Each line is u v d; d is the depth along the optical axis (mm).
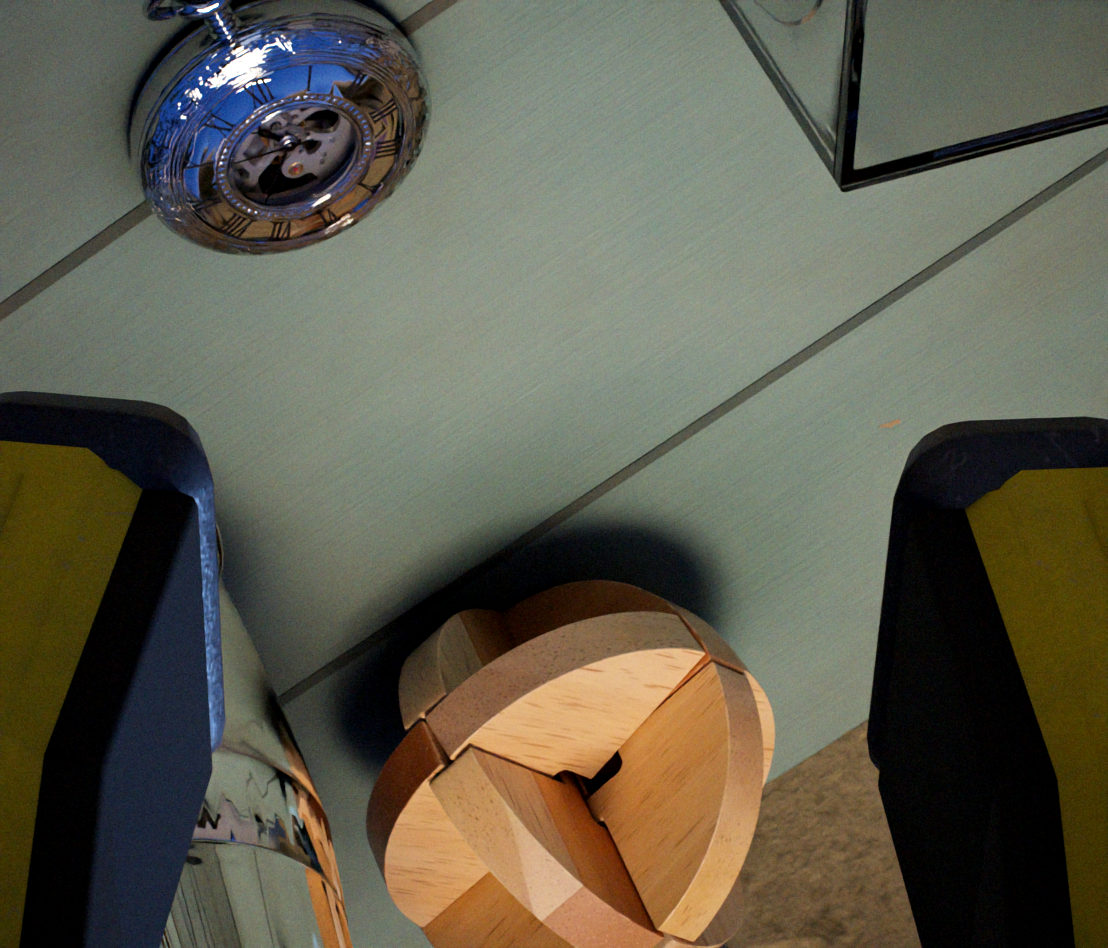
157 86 465
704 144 528
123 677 141
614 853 563
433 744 554
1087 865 131
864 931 731
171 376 522
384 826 563
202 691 158
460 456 563
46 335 504
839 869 742
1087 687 140
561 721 558
